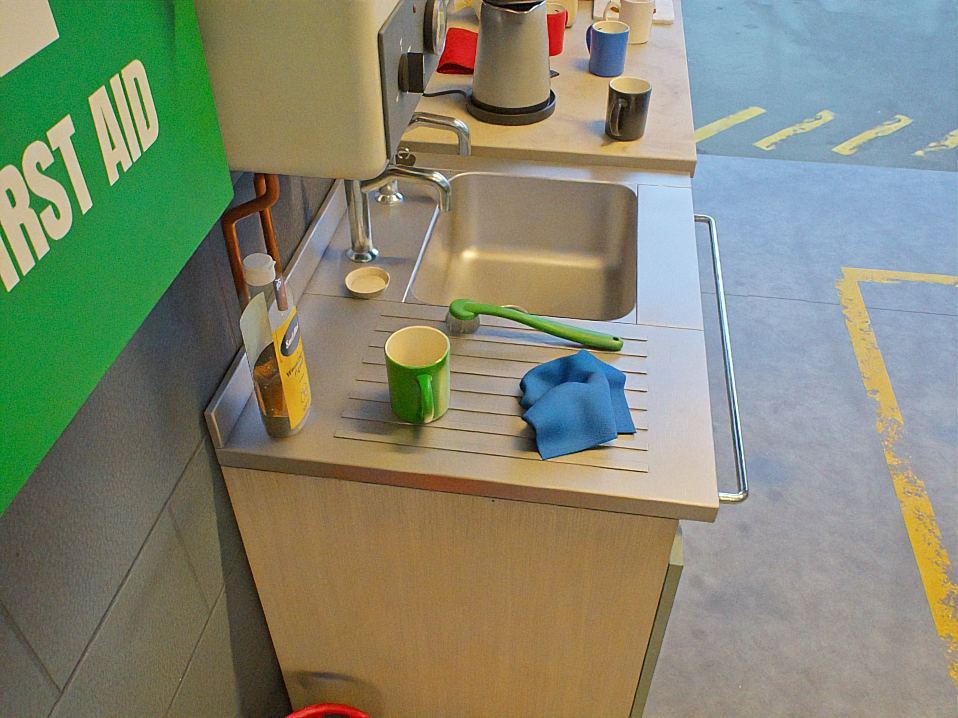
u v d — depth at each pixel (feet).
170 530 3.051
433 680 4.244
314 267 4.205
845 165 11.113
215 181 2.117
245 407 3.476
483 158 5.139
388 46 2.312
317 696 4.554
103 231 1.645
